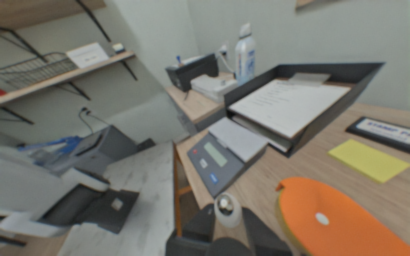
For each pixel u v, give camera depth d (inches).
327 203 5.96
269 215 7.76
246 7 18.67
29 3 17.75
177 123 53.12
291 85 15.08
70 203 7.29
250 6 18.05
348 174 8.15
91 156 26.64
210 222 5.49
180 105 23.10
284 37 16.20
